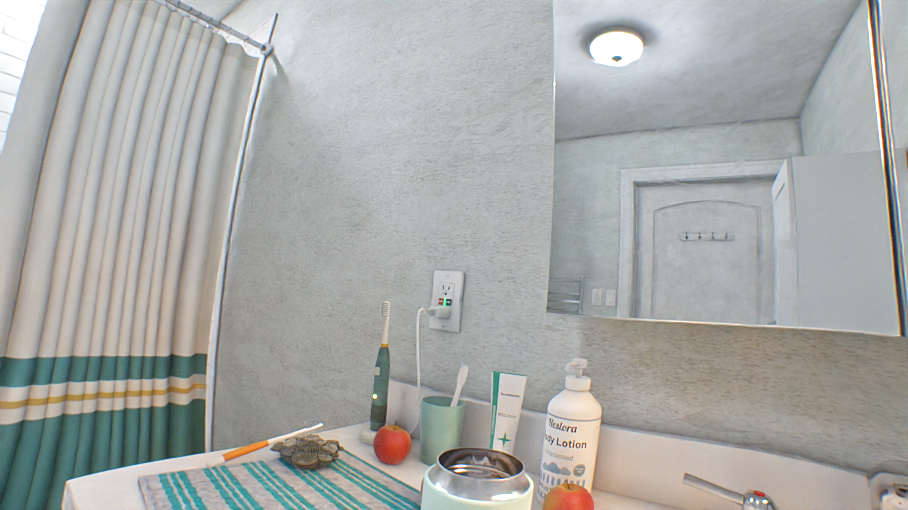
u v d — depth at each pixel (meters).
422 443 0.632
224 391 1.232
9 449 0.799
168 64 1.105
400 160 0.915
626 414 0.560
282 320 1.084
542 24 0.753
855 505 0.376
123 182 1.016
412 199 0.875
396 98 0.958
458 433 0.632
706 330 0.516
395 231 0.889
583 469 0.482
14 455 0.812
